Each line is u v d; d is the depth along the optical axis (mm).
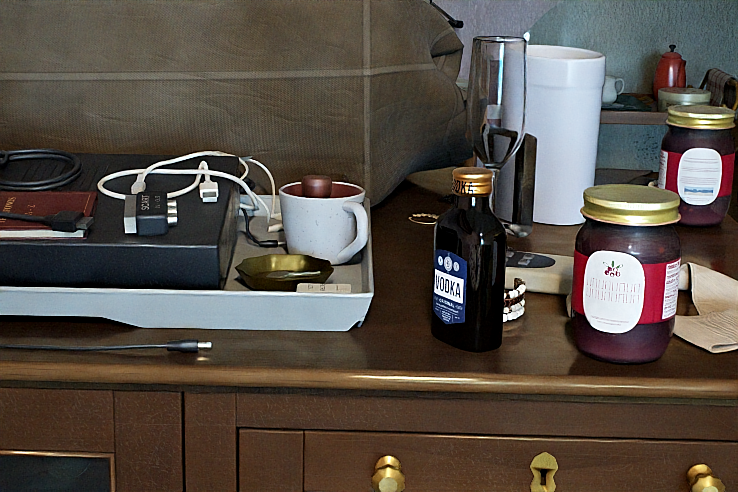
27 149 1187
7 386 976
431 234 1372
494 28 4152
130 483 1000
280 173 1415
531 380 956
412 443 988
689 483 990
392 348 1010
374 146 1418
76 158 1169
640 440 985
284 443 989
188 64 1361
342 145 1405
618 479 992
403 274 1217
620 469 990
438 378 957
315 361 976
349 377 957
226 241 1101
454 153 1574
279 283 1077
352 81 1374
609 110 3702
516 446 987
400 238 1352
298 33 1361
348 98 1379
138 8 1358
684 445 984
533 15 4140
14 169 1169
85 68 1369
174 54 1362
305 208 1162
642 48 4161
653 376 961
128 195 1081
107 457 995
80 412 986
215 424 987
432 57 1507
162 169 1167
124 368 960
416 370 962
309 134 1394
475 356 996
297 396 980
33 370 959
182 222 1076
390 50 1379
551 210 1423
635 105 3887
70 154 1178
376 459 991
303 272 1128
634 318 960
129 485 1001
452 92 1465
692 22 4138
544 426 983
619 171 1713
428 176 1675
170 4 1355
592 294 969
